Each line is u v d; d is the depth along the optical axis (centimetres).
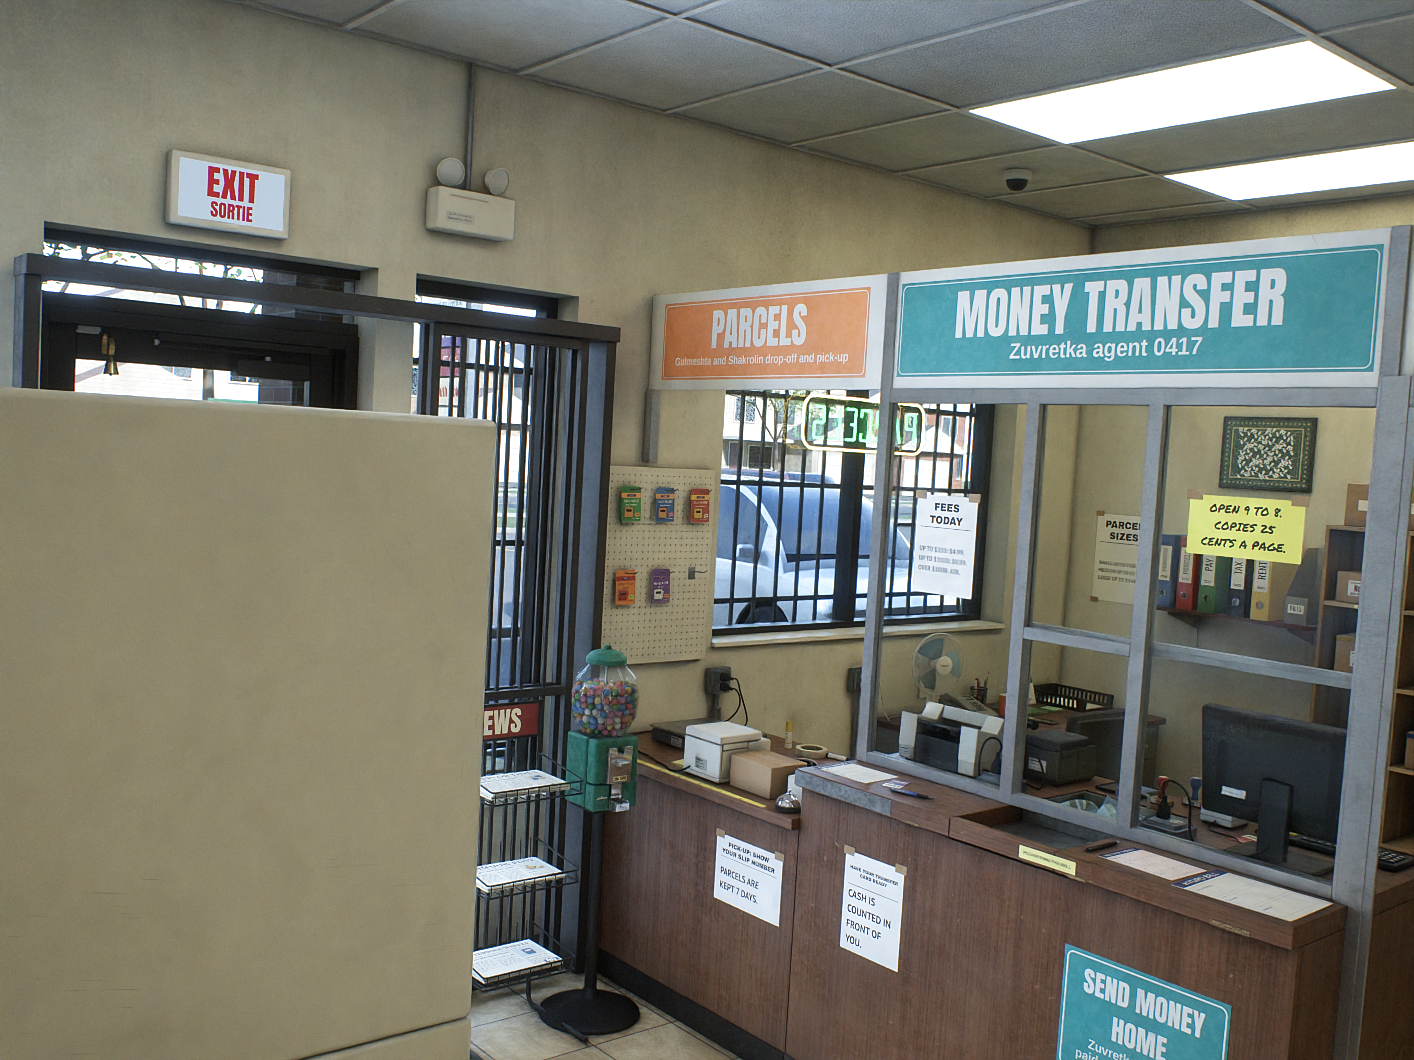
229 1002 106.5
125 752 99.6
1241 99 406.9
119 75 350.9
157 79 357.2
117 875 100.0
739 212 493.2
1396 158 466.6
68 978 98.3
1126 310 321.2
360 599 110.9
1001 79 403.4
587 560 448.4
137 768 100.3
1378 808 273.0
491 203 416.7
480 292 441.1
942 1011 336.9
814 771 373.0
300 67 382.2
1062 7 336.3
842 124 469.8
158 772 101.3
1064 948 308.1
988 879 325.6
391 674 113.3
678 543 484.9
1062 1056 308.3
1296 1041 267.7
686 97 445.6
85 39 344.7
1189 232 596.3
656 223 469.1
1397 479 270.1
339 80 390.1
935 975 338.7
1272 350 292.4
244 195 370.2
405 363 411.9
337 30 388.3
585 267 451.5
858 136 487.1
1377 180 501.6
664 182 469.8
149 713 100.5
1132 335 319.9
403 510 112.7
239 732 105.2
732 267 493.3
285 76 379.6
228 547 103.3
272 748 107.1
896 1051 349.1
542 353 460.6
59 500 95.1
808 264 518.0
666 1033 411.8
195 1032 104.9
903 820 343.5
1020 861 318.1
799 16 357.4
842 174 525.6
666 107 460.3
